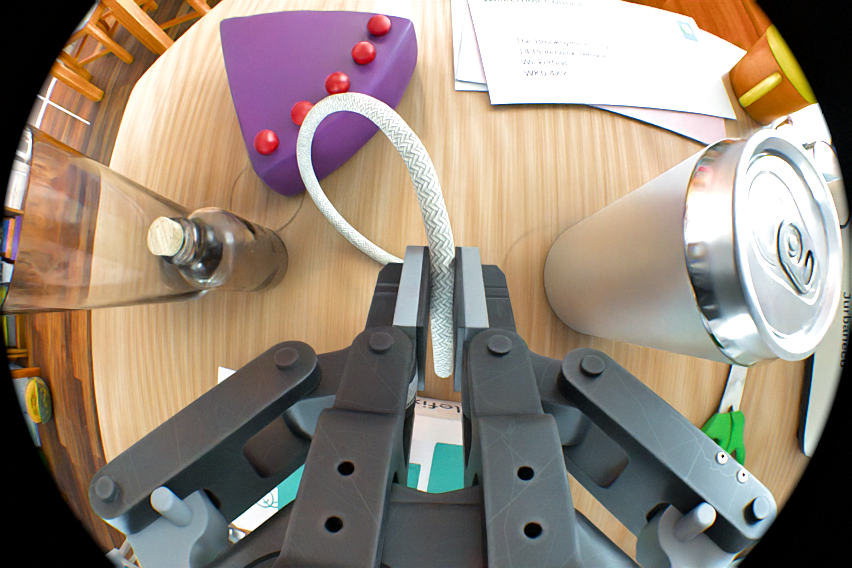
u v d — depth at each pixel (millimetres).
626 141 221
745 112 220
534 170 222
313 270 222
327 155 198
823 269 61
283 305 221
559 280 180
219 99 234
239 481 60
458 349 85
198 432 55
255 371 68
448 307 113
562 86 221
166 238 122
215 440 54
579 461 71
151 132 235
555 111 224
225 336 221
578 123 223
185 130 233
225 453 55
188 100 235
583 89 220
